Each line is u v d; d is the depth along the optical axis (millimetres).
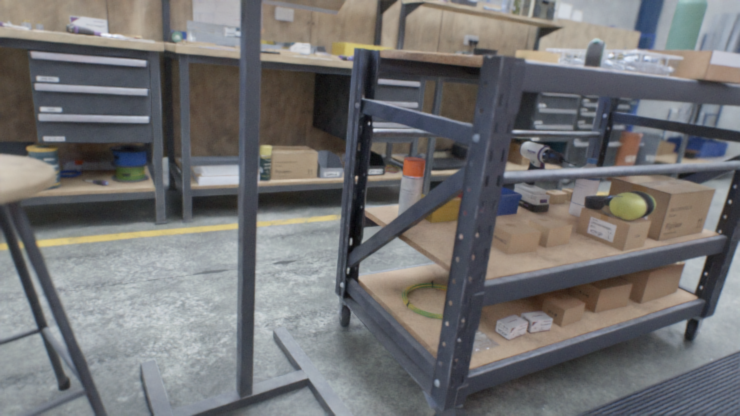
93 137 2161
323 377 1391
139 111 2220
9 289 1695
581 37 4455
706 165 1420
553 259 1261
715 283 1666
